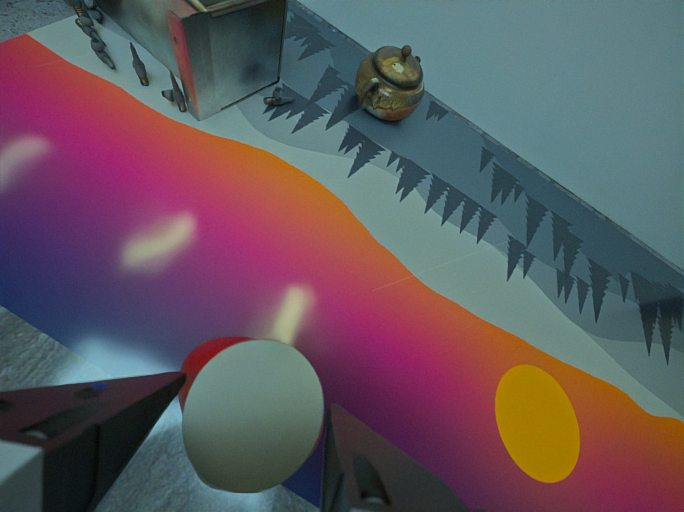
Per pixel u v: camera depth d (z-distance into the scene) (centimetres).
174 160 32.9
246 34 32.2
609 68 39.0
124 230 28.5
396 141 45.0
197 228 30.7
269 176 35.8
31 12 35.1
